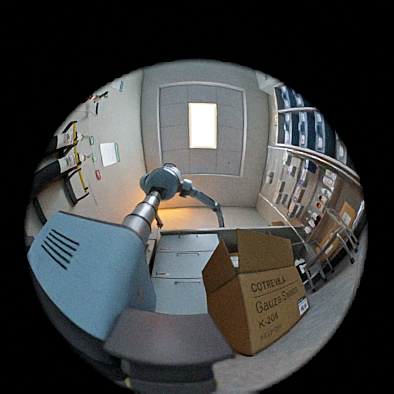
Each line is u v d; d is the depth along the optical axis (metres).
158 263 0.770
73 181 0.321
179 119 1.169
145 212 0.475
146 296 0.186
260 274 0.235
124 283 0.084
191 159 1.855
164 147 1.607
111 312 0.052
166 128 1.295
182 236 0.990
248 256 0.255
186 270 0.731
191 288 0.628
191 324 0.078
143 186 0.940
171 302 0.549
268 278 0.228
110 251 0.091
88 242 0.082
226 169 2.014
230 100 0.749
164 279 0.672
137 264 0.121
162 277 0.684
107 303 0.054
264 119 0.878
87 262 0.067
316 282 0.471
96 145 0.413
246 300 0.175
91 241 0.085
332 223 0.423
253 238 0.285
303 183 0.658
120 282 0.080
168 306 0.527
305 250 0.914
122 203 1.155
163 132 1.354
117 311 0.058
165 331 0.060
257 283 0.212
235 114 1.024
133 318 0.063
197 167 1.990
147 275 0.195
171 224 2.031
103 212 0.797
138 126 0.982
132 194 1.400
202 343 0.051
